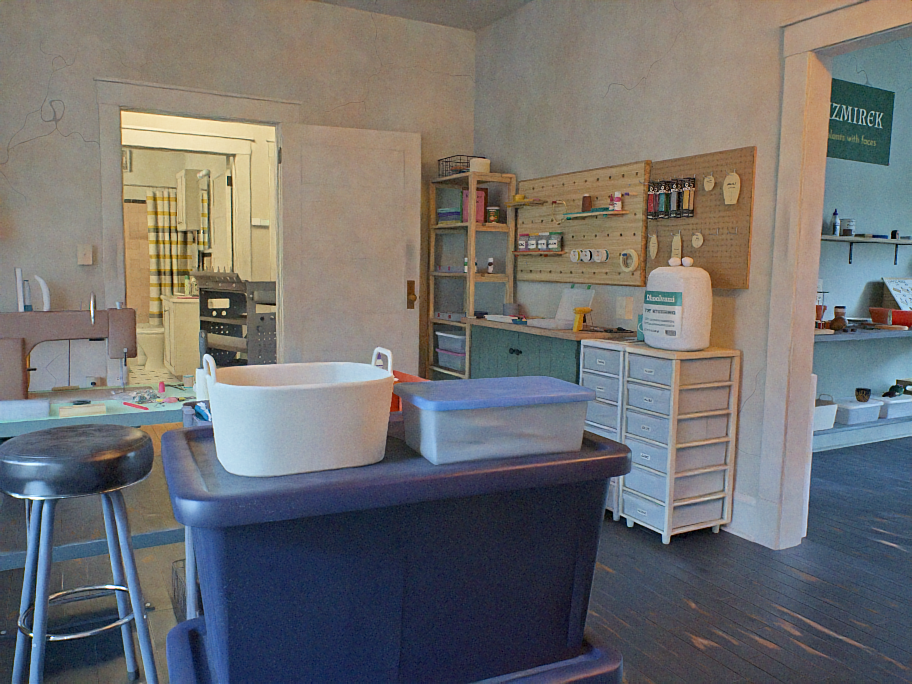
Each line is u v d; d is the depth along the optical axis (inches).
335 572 46.15
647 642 90.49
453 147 201.25
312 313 183.36
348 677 48.23
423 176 197.82
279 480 46.54
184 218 303.78
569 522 53.12
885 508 142.86
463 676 52.18
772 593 104.69
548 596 53.82
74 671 82.17
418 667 50.39
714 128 129.84
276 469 47.19
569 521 53.10
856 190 185.53
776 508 120.18
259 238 237.77
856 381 193.46
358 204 184.61
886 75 186.69
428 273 198.89
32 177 154.79
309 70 180.36
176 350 270.06
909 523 134.58
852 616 98.11
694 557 117.23
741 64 124.31
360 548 46.51
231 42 171.06
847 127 181.34
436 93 197.21
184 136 223.16
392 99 191.41
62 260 158.97
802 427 120.60
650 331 124.83
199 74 168.43
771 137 119.64
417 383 56.47
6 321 85.13
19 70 151.80
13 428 76.73
